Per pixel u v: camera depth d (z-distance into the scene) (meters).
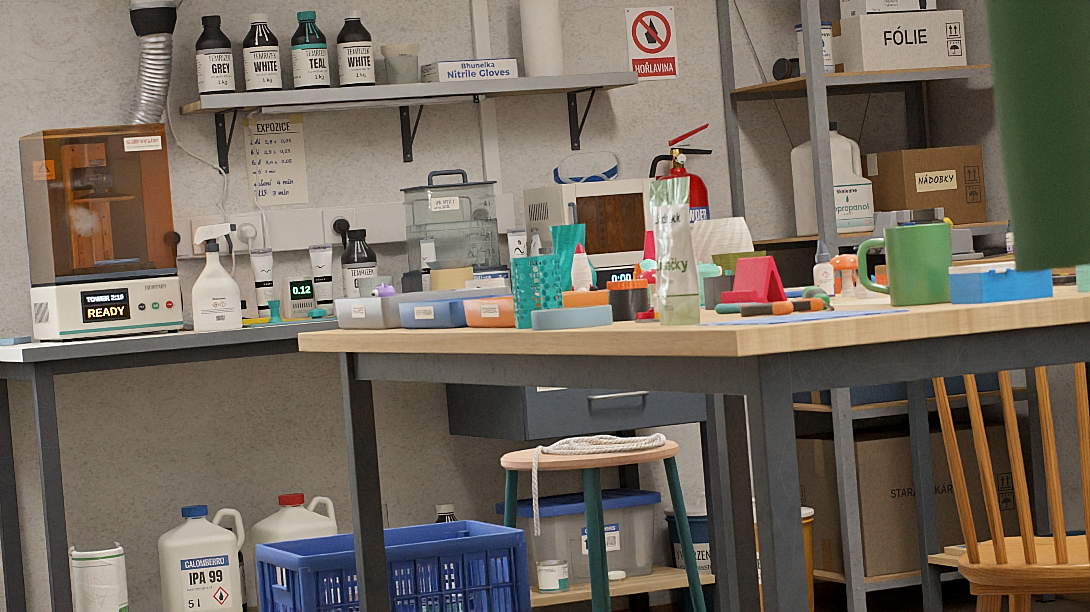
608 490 7.003
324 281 6.697
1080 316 3.212
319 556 4.610
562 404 6.528
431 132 7.061
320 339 4.412
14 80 6.659
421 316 4.117
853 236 6.940
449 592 4.692
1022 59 1.555
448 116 7.078
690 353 3.154
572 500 6.829
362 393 4.469
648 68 7.288
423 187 6.648
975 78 7.369
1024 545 4.334
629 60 7.267
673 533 7.118
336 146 6.964
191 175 6.822
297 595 4.661
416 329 4.143
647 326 3.394
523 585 4.738
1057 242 1.548
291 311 6.808
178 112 6.811
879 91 7.531
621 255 6.771
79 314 6.284
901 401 7.009
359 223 6.940
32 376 6.106
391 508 7.012
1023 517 4.323
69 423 6.702
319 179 6.947
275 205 6.903
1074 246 1.539
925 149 7.118
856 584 6.932
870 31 7.087
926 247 3.348
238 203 6.867
